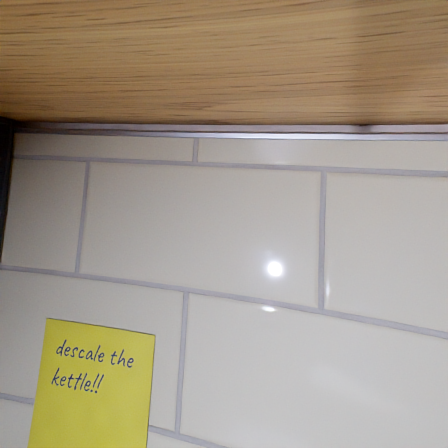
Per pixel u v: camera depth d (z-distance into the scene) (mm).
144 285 250
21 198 283
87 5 102
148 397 242
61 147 278
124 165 262
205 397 233
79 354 257
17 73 169
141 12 103
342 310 216
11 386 270
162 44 123
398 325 208
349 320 215
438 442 201
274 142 234
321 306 219
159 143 256
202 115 224
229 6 97
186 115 227
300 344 221
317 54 124
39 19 113
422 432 203
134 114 235
